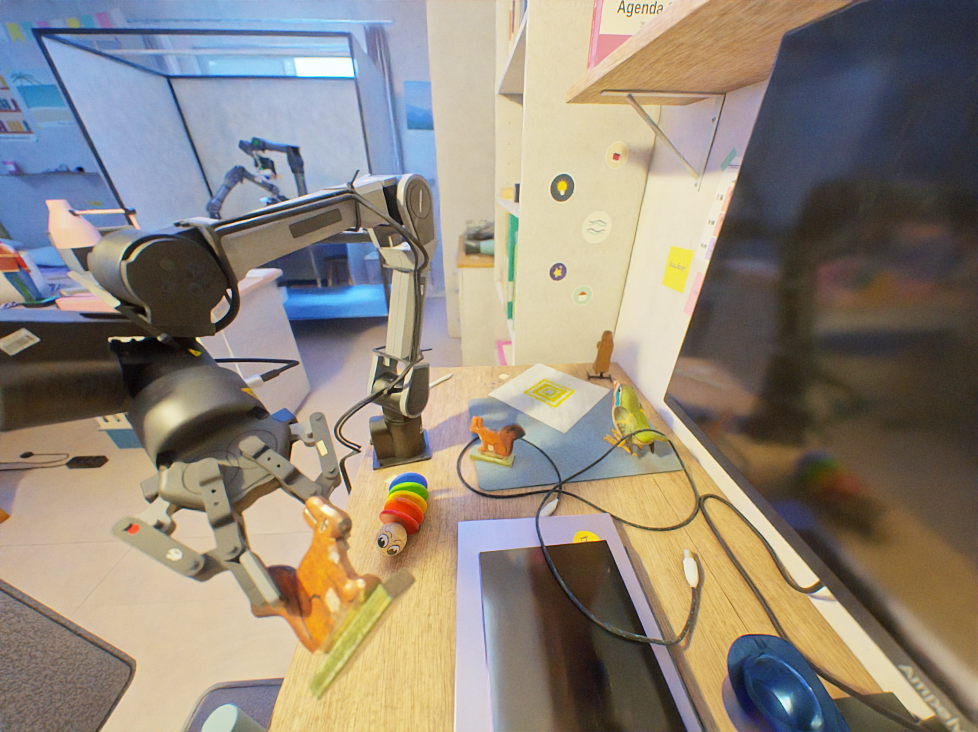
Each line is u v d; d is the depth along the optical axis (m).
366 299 2.926
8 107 2.934
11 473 1.501
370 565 0.423
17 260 1.167
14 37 2.701
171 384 0.227
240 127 2.614
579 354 0.927
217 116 2.564
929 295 0.157
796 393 0.226
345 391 2.087
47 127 3.030
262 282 1.582
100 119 1.928
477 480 0.543
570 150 0.674
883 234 0.174
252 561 0.200
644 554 0.435
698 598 0.388
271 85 2.502
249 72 3.048
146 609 1.026
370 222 0.382
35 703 0.328
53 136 3.068
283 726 0.297
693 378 0.332
